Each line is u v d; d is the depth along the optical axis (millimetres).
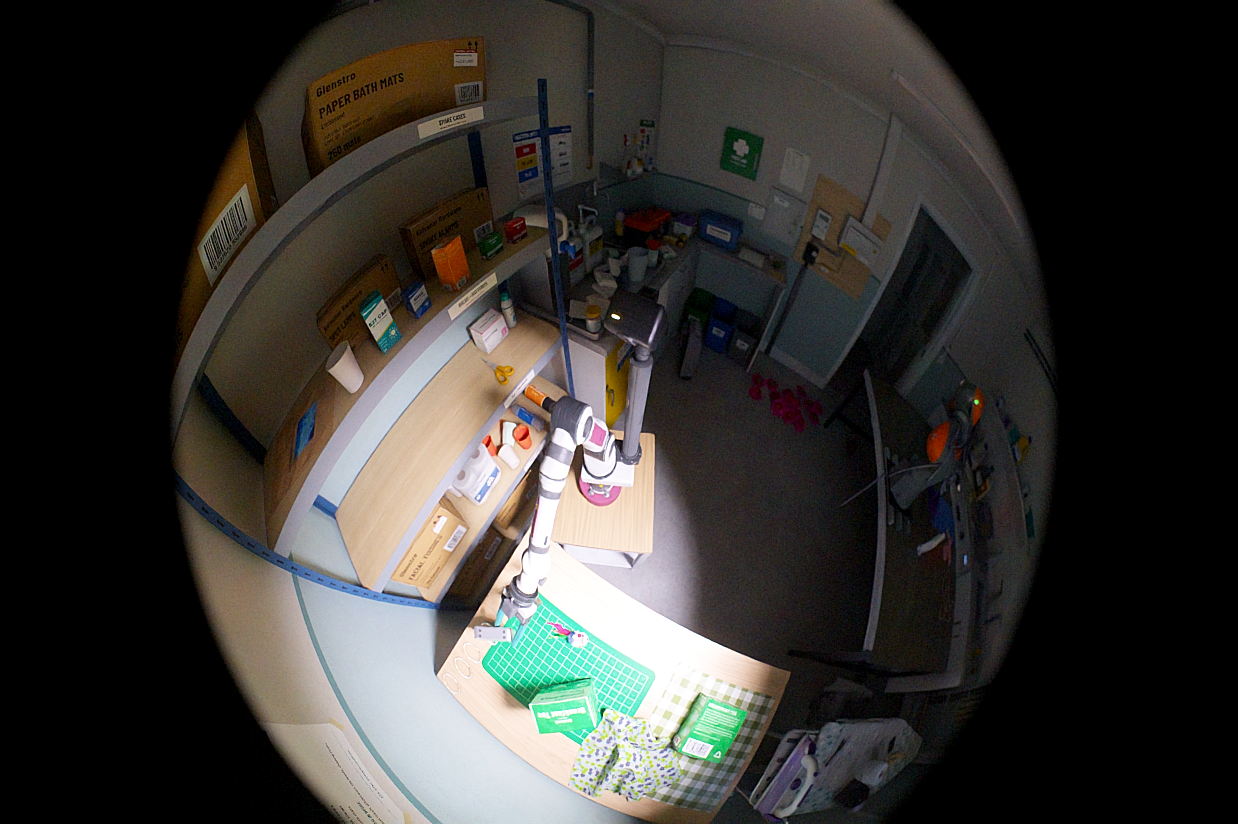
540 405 1325
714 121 1332
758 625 1199
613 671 537
